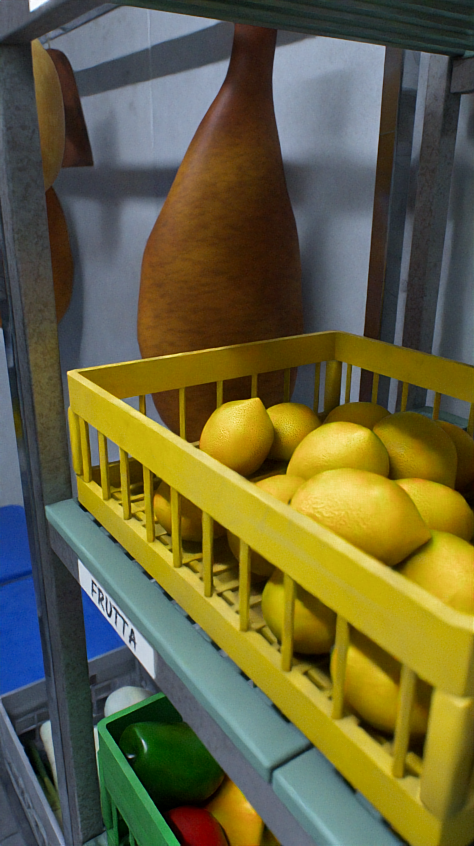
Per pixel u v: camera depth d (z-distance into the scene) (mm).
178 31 1198
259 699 358
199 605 403
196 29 1150
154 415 1602
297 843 312
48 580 611
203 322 879
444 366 573
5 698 1224
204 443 578
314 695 321
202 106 1180
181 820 636
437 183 728
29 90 470
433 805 257
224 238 852
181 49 1201
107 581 468
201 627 406
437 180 727
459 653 233
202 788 656
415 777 312
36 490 584
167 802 655
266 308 912
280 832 324
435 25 558
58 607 614
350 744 297
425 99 790
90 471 544
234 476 346
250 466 577
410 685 259
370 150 876
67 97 1312
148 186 1405
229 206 838
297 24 554
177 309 869
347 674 311
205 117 818
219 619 383
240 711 350
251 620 407
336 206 949
